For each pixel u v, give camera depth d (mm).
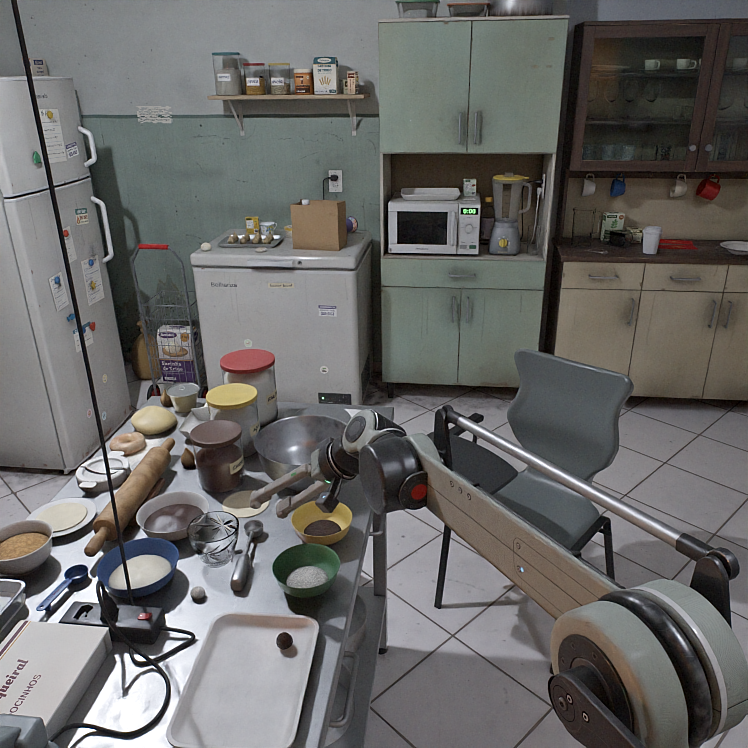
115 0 3502
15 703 938
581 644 517
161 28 3531
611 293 3380
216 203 3876
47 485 3063
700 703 474
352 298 3280
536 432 2273
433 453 918
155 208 3930
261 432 1517
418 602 2363
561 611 653
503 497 2224
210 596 1186
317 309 3322
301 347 3416
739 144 3152
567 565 630
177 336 3608
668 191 3541
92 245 3160
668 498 2920
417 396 3864
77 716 966
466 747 1854
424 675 2077
